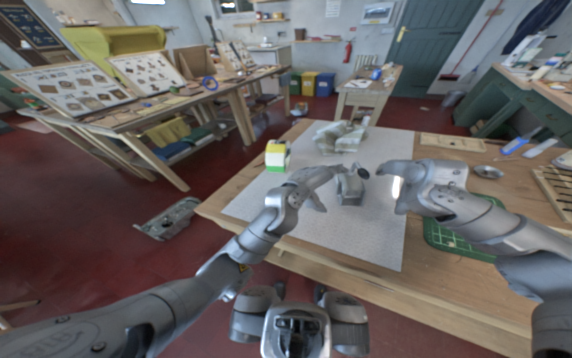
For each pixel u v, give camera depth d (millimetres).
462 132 2228
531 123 1770
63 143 2466
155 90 1420
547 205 413
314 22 2846
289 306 361
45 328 105
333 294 487
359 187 397
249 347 824
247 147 2176
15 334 99
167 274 1086
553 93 1104
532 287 171
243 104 1827
